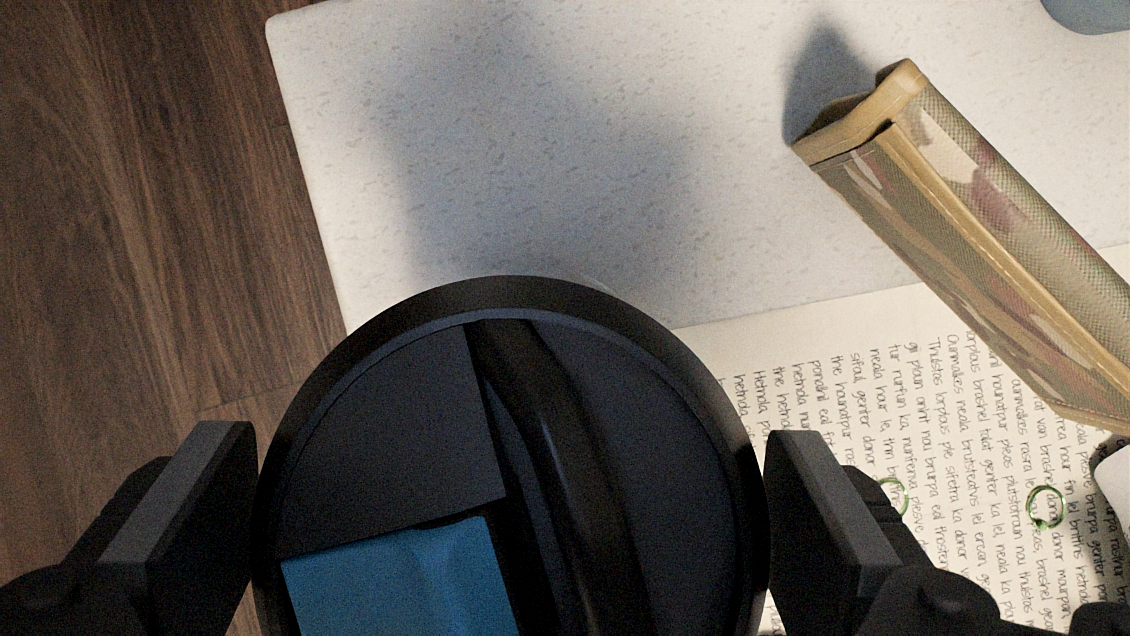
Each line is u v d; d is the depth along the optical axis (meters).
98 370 1.224
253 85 1.218
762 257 0.359
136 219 1.218
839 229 0.360
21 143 1.205
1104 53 0.363
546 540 0.135
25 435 1.223
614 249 0.355
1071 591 0.372
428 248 0.351
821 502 0.121
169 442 1.234
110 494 1.233
